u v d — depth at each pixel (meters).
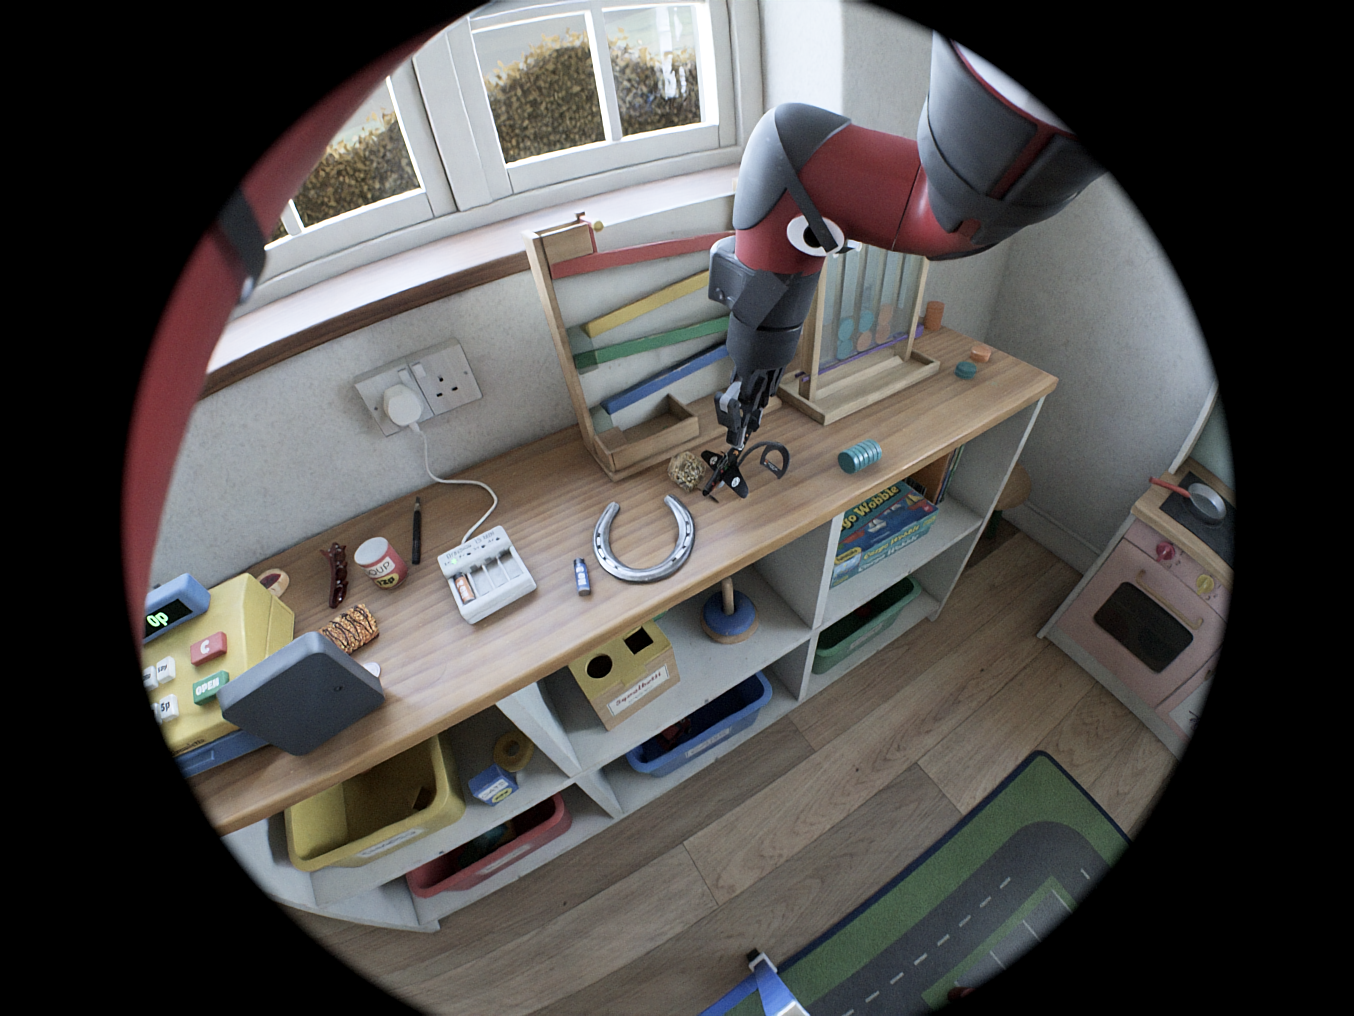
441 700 0.479
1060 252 1.027
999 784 1.000
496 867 0.878
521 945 0.891
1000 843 0.914
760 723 1.086
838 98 0.696
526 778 0.744
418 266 0.617
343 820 0.704
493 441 0.766
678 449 0.706
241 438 0.565
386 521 0.681
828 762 1.093
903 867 0.923
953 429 0.683
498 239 0.653
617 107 0.747
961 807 0.982
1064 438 1.240
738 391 0.517
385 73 0.070
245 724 0.375
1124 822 0.876
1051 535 1.387
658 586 0.549
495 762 0.750
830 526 0.667
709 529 0.601
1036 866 0.866
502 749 0.758
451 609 0.558
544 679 0.862
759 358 0.485
